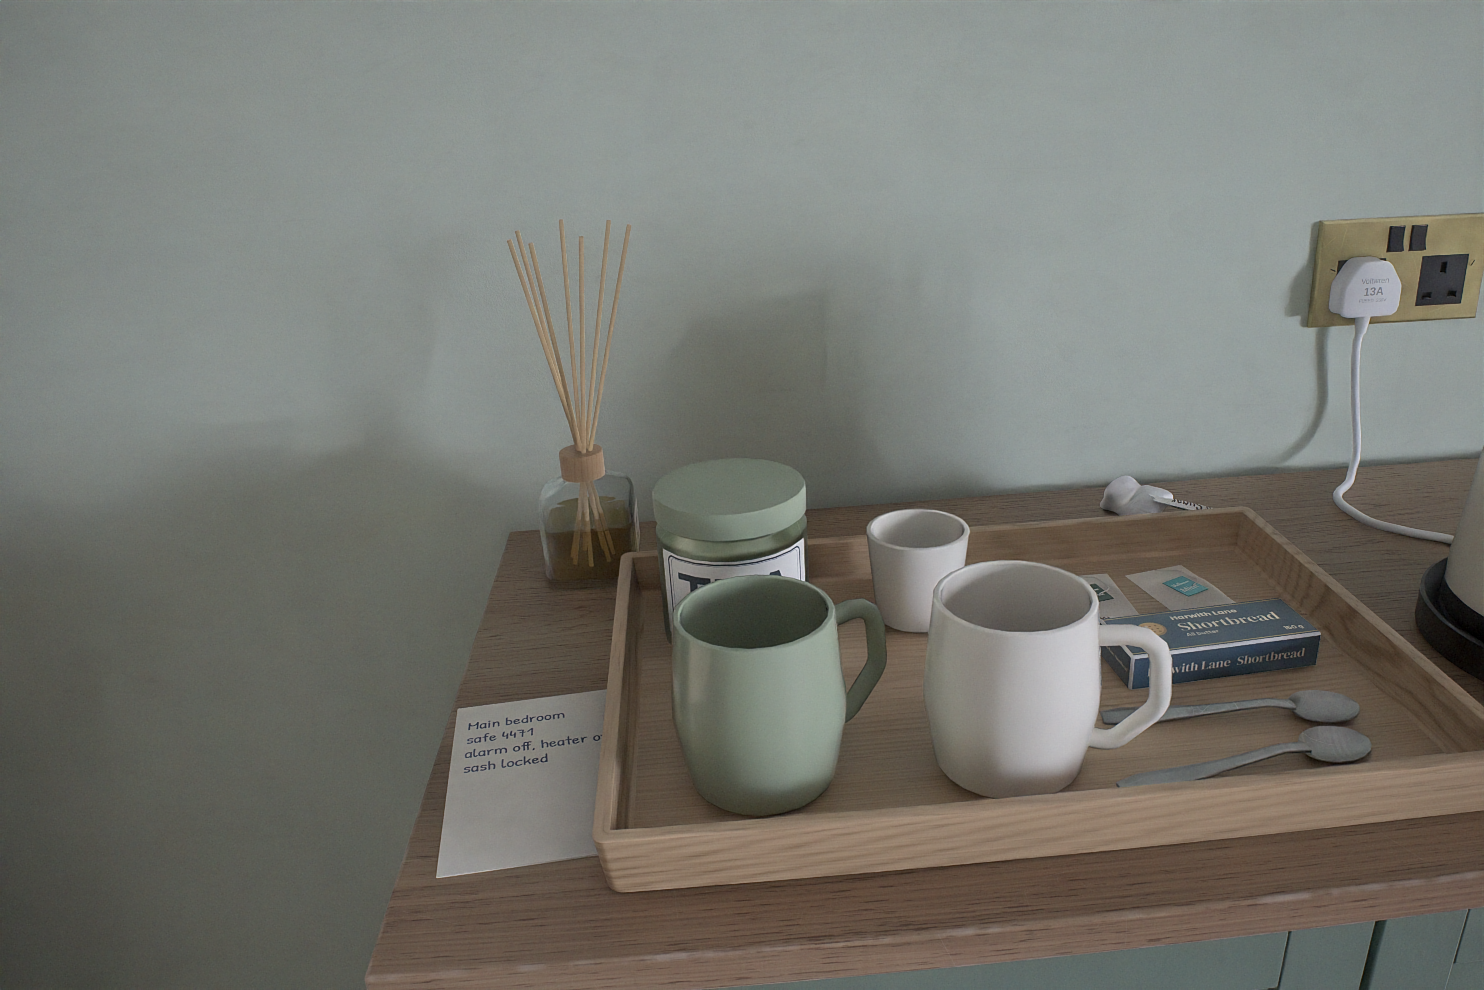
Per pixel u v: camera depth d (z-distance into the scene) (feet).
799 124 2.681
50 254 2.697
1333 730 1.857
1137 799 1.634
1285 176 2.785
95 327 2.772
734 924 1.602
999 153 2.730
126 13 2.502
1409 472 2.963
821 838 1.632
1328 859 1.638
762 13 2.581
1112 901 1.594
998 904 1.605
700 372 2.903
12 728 3.200
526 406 2.913
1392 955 1.687
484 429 2.930
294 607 3.097
